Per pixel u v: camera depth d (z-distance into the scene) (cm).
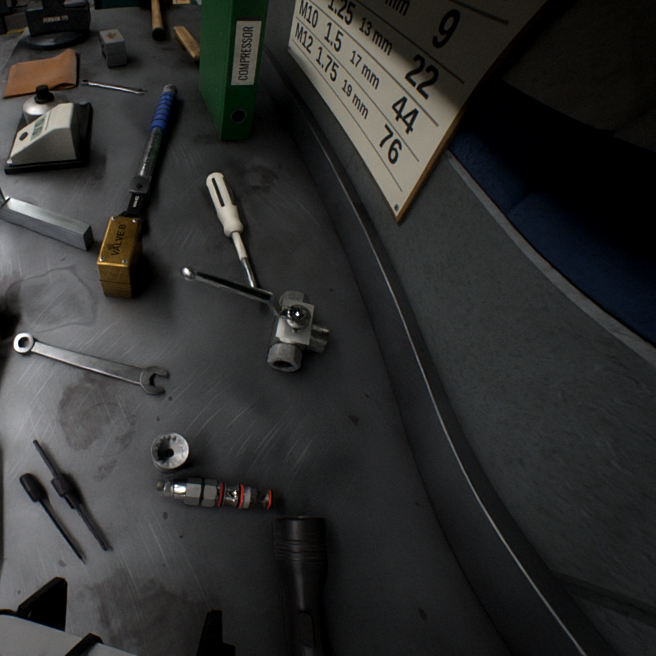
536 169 21.7
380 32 35.0
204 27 60.2
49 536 30.6
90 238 49.8
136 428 36.6
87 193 56.5
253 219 51.8
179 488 31.1
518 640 23.9
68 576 28.5
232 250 48.8
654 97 17.7
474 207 26.7
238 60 50.8
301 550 25.4
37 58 87.2
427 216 32.8
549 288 21.4
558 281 21.0
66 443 35.9
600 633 21.9
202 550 29.3
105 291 45.0
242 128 60.6
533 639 23.1
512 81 22.8
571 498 21.5
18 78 79.6
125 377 39.3
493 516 24.3
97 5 214.5
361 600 26.0
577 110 19.8
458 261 28.9
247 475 33.0
